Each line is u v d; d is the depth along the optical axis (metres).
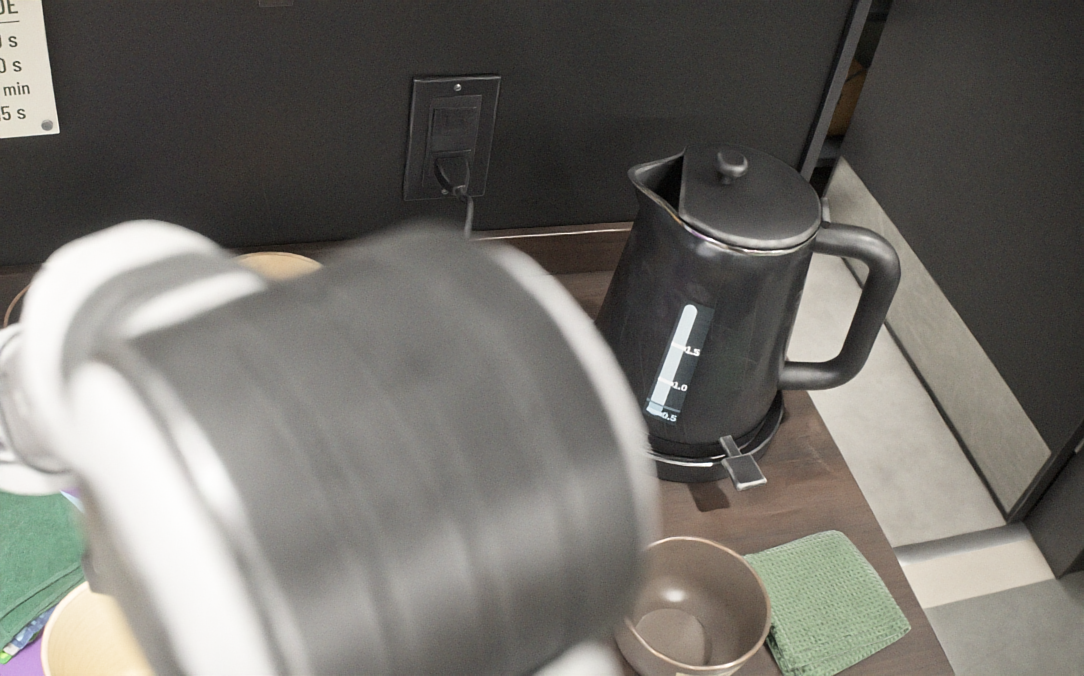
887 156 2.161
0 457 0.398
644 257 0.780
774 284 0.738
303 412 0.131
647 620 0.748
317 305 0.145
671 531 0.811
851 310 2.266
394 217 0.951
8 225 0.889
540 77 0.872
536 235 0.973
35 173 0.858
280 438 0.129
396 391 0.136
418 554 0.129
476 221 0.969
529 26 0.836
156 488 0.128
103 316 0.198
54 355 0.217
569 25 0.841
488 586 0.134
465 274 0.149
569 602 0.141
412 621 0.129
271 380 0.135
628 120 0.915
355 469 0.129
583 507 0.139
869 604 0.753
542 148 0.923
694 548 0.735
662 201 0.750
